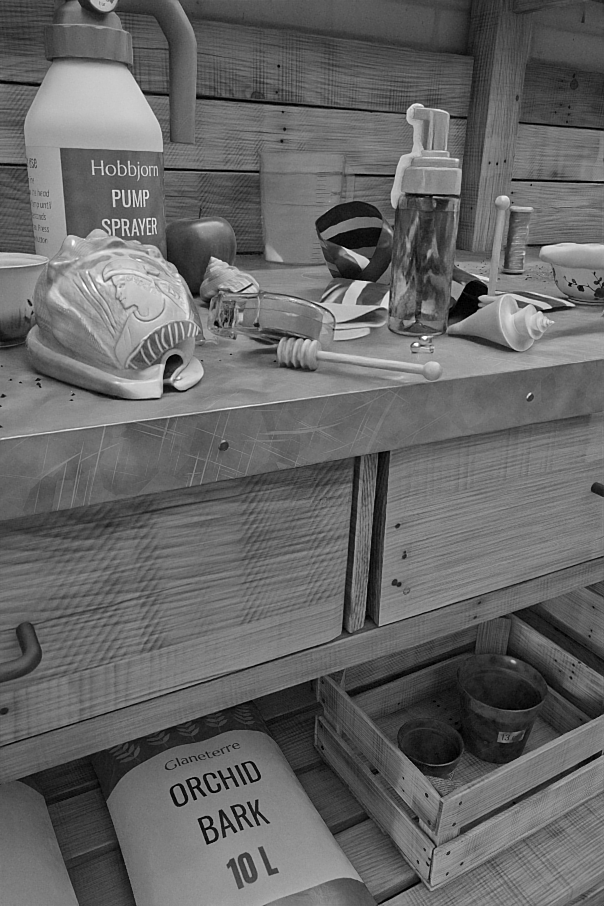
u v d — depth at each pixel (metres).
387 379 0.482
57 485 0.380
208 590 0.477
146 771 0.975
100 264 0.445
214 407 0.415
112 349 0.432
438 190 0.557
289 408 0.434
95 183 0.624
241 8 1.014
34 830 0.884
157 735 1.042
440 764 1.065
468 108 1.202
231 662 0.507
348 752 1.025
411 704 1.201
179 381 0.439
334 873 0.867
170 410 0.407
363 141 1.131
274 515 0.482
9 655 0.423
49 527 0.408
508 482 0.585
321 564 0.517
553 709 1.158
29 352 0.461
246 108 1.026
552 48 1.289
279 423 0.434
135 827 0.913
